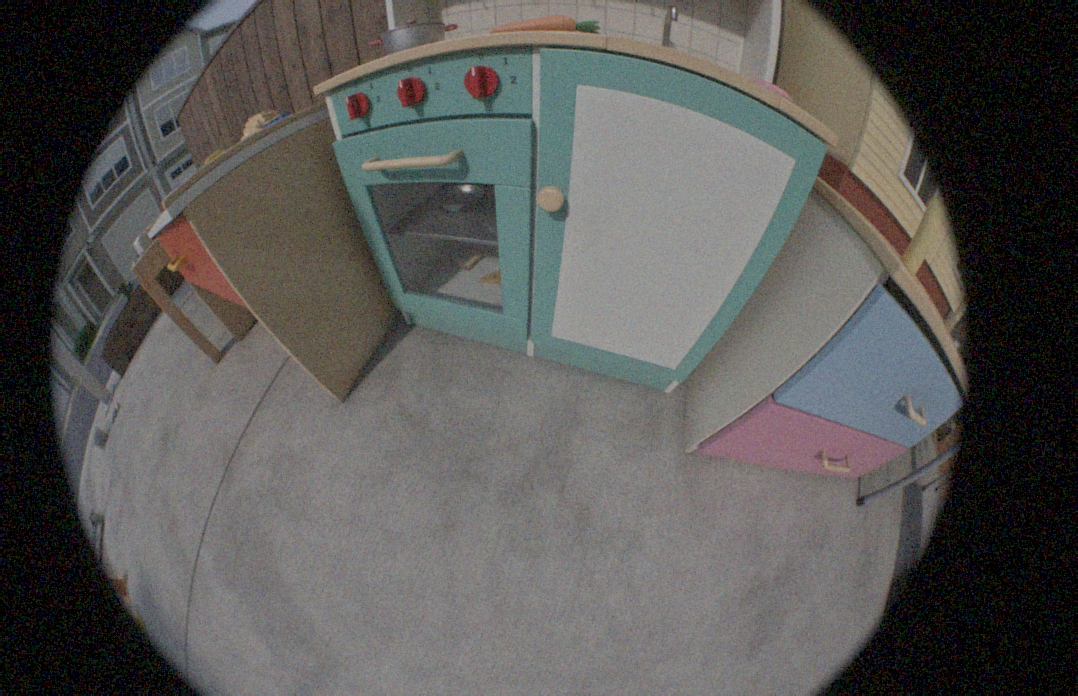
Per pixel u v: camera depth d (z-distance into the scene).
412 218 0.485
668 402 0.513
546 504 0.421
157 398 0.515
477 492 0.436
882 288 0.079
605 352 0.472
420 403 0.533
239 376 0.576
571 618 0.304
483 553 0.376
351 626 0.277
